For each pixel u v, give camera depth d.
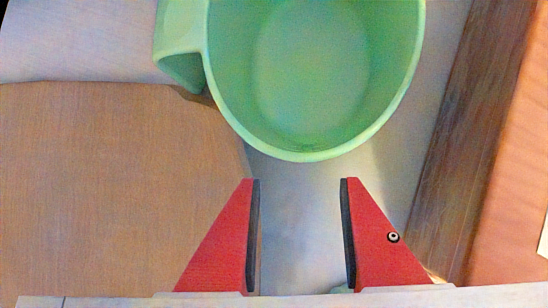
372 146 0.237
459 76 0.219
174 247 0.198
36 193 0.159
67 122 0.167
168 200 0.195
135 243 0.189
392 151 0.241
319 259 0.231
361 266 0.105
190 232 0.200
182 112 0.189
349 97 0.224
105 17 0.174
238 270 0.094
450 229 0.168
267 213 0.220
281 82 0.211
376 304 0.073
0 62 0.140
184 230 0.199
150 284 0.194
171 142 0.192
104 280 0.183
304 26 0.212
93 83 0.172
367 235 0.113
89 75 0.174
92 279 0.179
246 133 0.141
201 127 0.189
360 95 0.224
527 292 0.083
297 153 0.148
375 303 0.073
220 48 0.155
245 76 0.195
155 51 0.128
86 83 0.170
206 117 0.181
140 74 0.187
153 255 0.194
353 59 0.223
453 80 0.229
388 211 0.242
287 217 0.224
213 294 0.085
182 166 0.195
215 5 0.141
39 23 0.153
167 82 0.194
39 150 0.158
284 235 0.224
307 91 0.216
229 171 0.196
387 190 0.241
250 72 0.201
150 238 0.193
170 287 0.198
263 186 0.218
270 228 0.221
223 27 0.157
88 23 0.170
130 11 0.181
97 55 0.175
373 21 0.211
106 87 0.176
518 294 0.083
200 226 0.201
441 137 0.219
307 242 0.228
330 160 0.230
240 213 0.107
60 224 0.169
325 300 0.071
